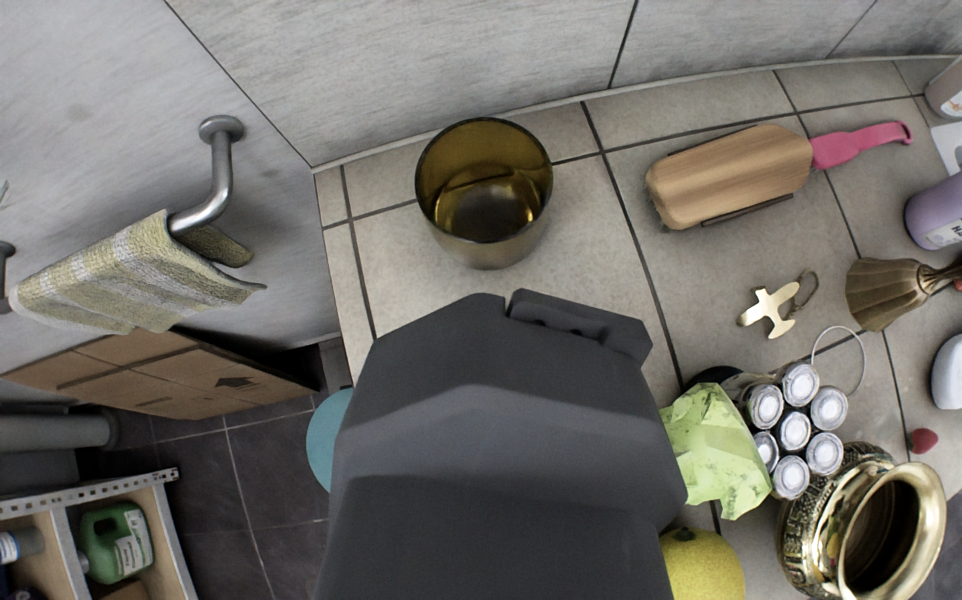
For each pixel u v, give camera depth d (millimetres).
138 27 161
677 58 316
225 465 1098
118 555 782
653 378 298
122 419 1128
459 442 53
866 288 286
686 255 316
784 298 289
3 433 683
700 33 288
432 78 277
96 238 319
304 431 1116
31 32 126
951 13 269
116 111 204
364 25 215
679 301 309
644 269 316
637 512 61
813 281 308
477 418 51
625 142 336
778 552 227
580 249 319
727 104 342
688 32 284
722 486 163
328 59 231
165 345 641
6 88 142
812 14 275
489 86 302
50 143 196
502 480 57
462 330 62
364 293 319
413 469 56
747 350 300
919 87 347
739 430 166
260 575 1027
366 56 239
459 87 294
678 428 176
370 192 334
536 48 273
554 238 321
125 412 1133
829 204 321
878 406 284
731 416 168
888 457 217
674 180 285
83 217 282
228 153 256
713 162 287
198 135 259
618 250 318
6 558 468
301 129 285
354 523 50
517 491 58
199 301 343
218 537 1051
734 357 299
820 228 317
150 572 906
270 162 322
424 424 52
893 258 309
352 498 54
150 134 237
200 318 642
